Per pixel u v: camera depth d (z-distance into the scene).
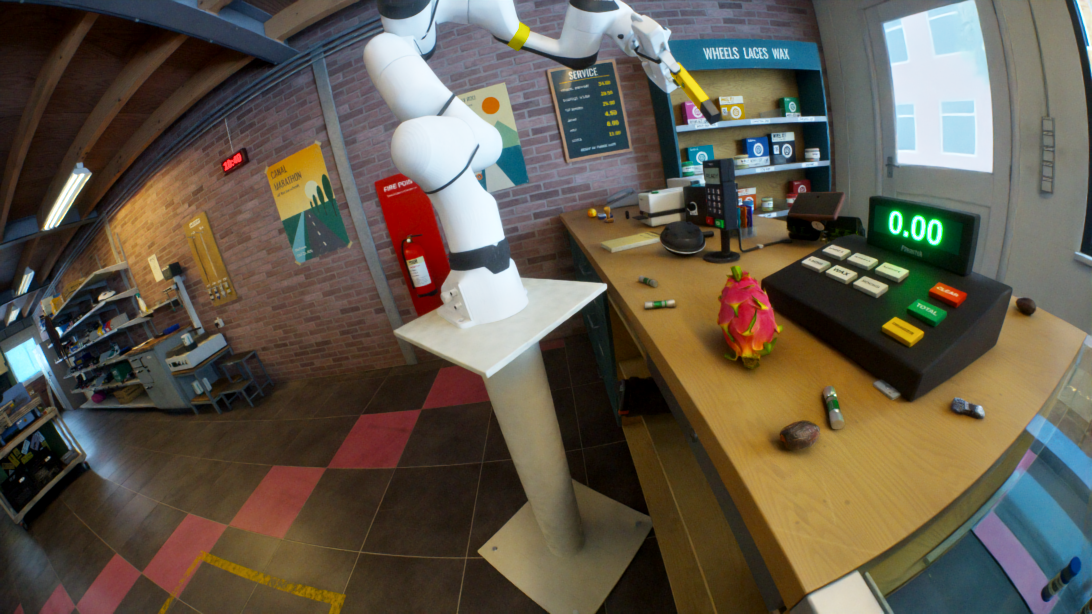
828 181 1.716
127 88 0.983
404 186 2.079
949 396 0.170
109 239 2.195
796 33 1.553
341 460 1.604
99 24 0.527
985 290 0.167
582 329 2.460
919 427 0.167
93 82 0.805
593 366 2.020
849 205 1.863
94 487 1.243
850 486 0.163
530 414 0.675
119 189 2.009
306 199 2.120
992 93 0.497
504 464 1.418
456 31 1.713
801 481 0.188
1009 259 0.644
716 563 0.456
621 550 0.897
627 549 0.894
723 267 0.638
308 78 1.792
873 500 0.143
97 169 1.592
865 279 0.308
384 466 1.523
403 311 2.440
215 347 2.450
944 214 0.217
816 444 0.211
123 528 0.950
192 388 2.442
